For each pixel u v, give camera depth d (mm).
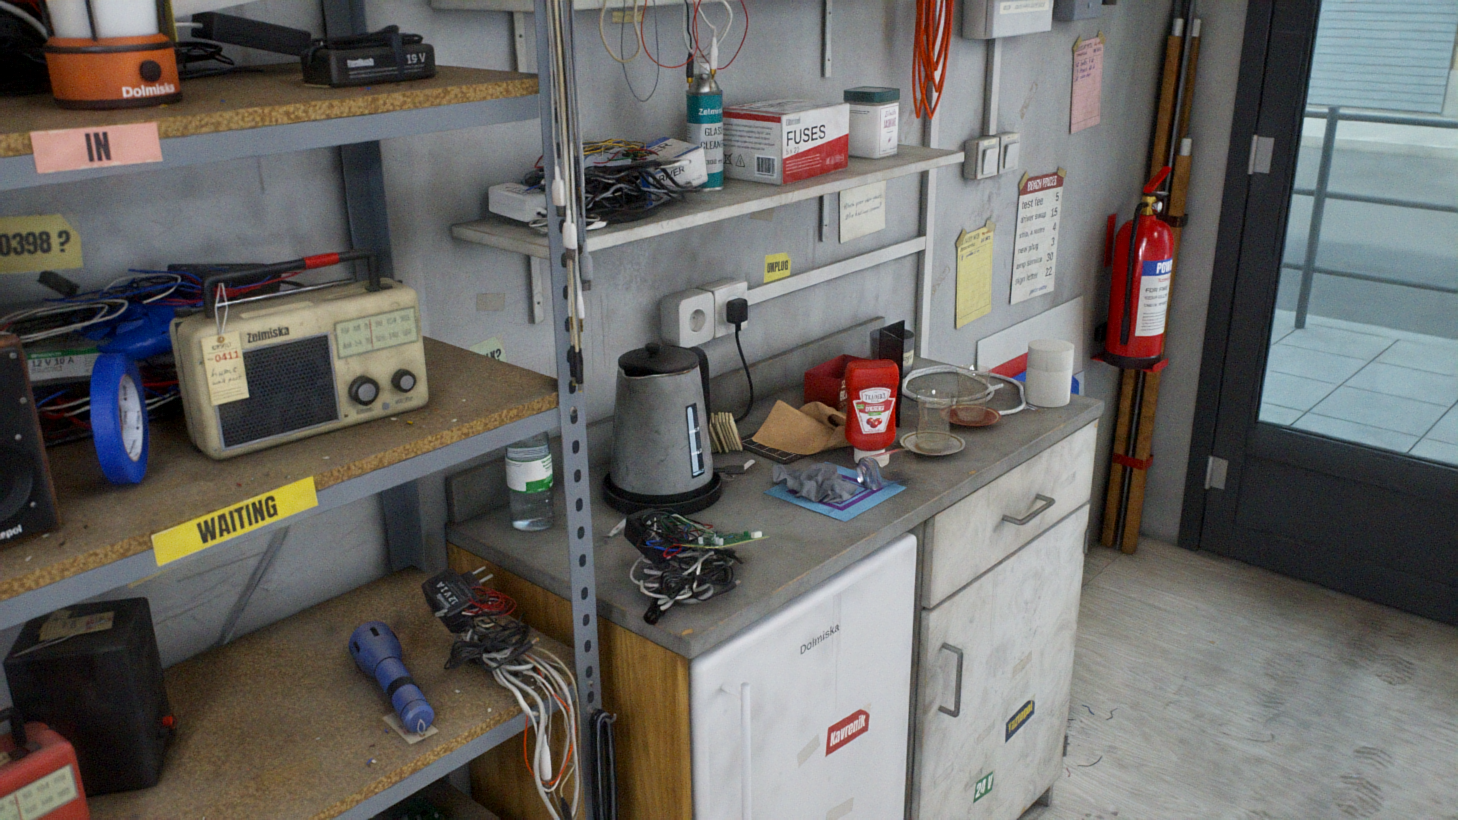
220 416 1177
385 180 1600
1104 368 3439
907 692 1969
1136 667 3053
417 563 1755
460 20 1629
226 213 1451
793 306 2311
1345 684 2974
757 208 1838
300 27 1467
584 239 1298
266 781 1307
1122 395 3517
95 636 1249
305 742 1371
